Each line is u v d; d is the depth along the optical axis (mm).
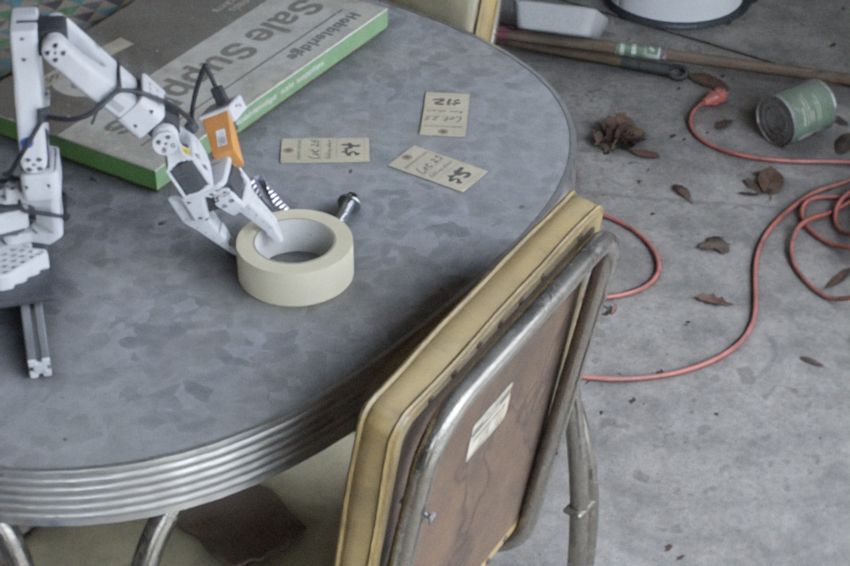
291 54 2104
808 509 2657
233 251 1803
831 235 3252
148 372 1665
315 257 1819
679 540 2603
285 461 1640
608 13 3965
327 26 2162
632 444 2777
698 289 3112
